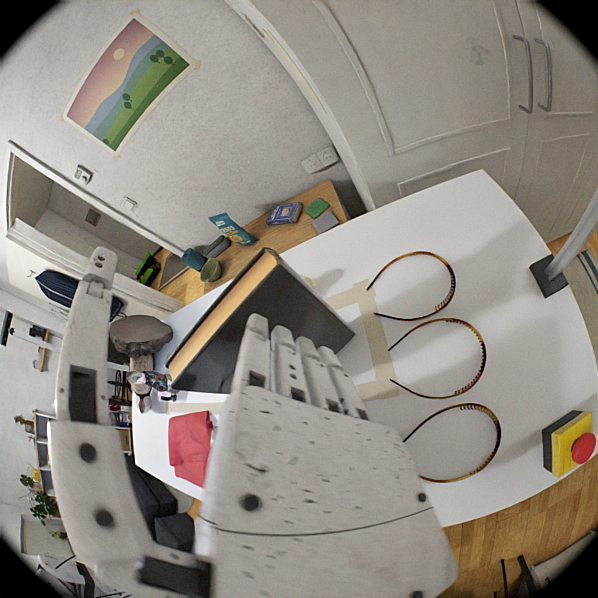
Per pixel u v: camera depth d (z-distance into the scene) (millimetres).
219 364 190
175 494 1350
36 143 329
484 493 142
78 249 2398
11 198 450
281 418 62
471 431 200
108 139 562
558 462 73
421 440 234
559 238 622
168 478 442
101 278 63
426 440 230
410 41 141
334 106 267
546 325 181
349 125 301
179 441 445
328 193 961
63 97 253
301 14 118
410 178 407
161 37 266
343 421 75
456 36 101
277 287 173
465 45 110
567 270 565
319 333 266
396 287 340
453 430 215
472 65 142
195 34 307
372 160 368
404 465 64
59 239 2057
